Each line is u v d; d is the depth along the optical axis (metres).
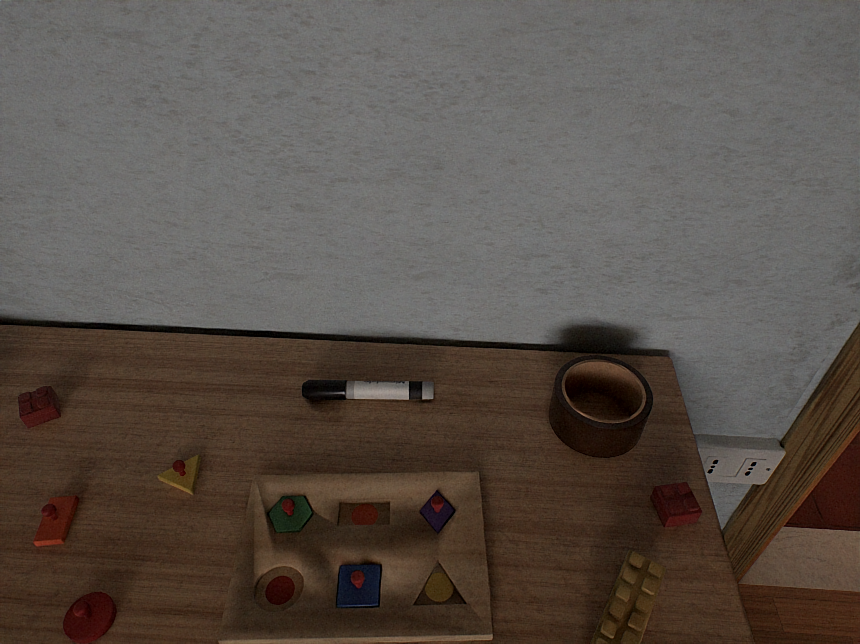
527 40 0.492
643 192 0.579
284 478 0.577
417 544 0.529
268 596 0.504
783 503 0.904
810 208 0.578
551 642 0.482
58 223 0.652
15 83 0.546
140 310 0.734
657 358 0.703
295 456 0.607
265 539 0.533
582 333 0.710
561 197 0.589
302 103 0.541
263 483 0.573
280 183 0.599
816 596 1.099
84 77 0.538
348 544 0.529
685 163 0.556
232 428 0.632
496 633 0.487
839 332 0.683
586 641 0.482
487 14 0.480
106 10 0.498
